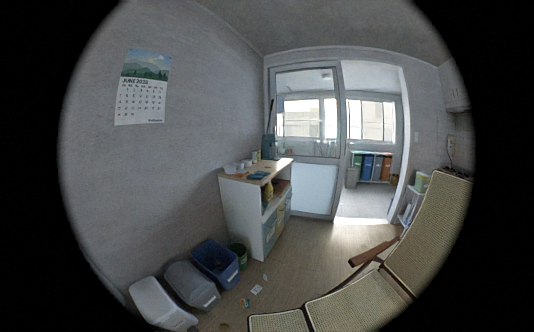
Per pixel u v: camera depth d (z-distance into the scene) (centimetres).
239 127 118.9
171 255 49.9
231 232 100.9
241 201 87.6
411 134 80.9
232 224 97.6
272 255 99.0
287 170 151.9
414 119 76.0
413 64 56.7
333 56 111.5
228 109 103.0
